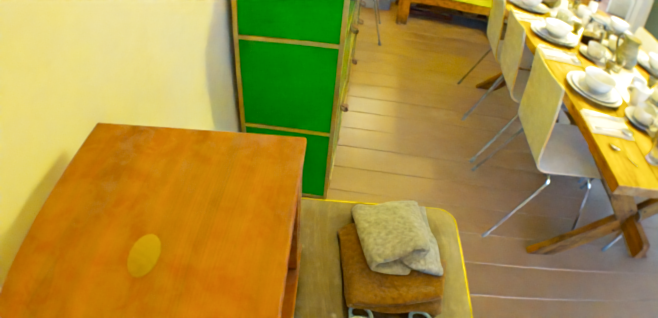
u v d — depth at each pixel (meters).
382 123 2.312
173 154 0.525
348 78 2.445
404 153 2.132
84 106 0.595
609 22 2.086
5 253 0.429
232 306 0.374
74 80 0.554
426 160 2.105
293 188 0.497
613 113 1.283
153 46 0.792
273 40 1.232
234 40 1.246
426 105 2.488
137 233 0.426
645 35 2.006
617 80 1.502
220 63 1.237
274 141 0.560
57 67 0.504
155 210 0.453
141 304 0.363
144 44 0.753
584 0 2.904
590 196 1.993
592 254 1.696
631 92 1.332
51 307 0.341
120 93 0.702
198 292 0.381
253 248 0.427
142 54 0.754
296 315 0.681
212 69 1.177
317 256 0.777
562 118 2.543
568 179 2.083
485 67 2.963
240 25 1.206
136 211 0.449
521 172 2.094
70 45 0.522
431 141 2.226
